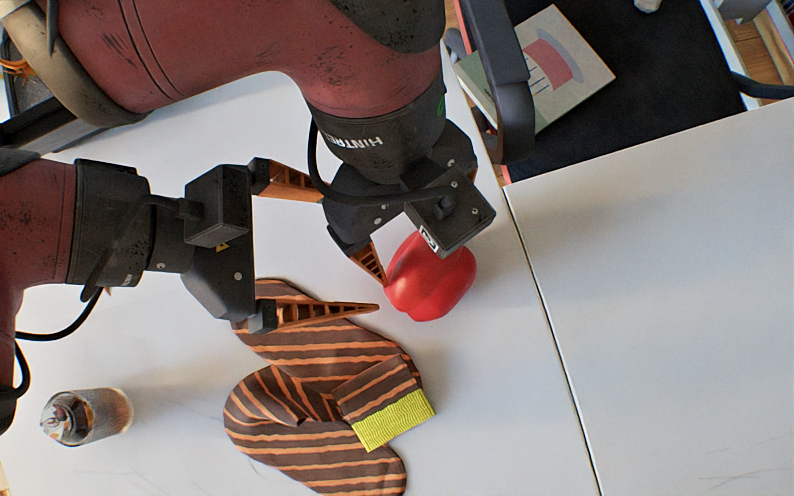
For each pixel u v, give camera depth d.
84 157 0.617
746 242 0.600
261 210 0.606
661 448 0.558
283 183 0.486
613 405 0.568
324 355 0.574
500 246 0.599
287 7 0.248
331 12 0.254
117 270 0.385
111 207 0.374
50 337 0.415
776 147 0.622
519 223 0.604
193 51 0.254
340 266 0.595
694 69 0.880
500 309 0.587
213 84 0.281
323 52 0.275
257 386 0.563
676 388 0.570
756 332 0.580
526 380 0.574
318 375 0.571
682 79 0.876
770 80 1.435
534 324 0.584
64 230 0.355
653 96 0.870
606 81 0.857
